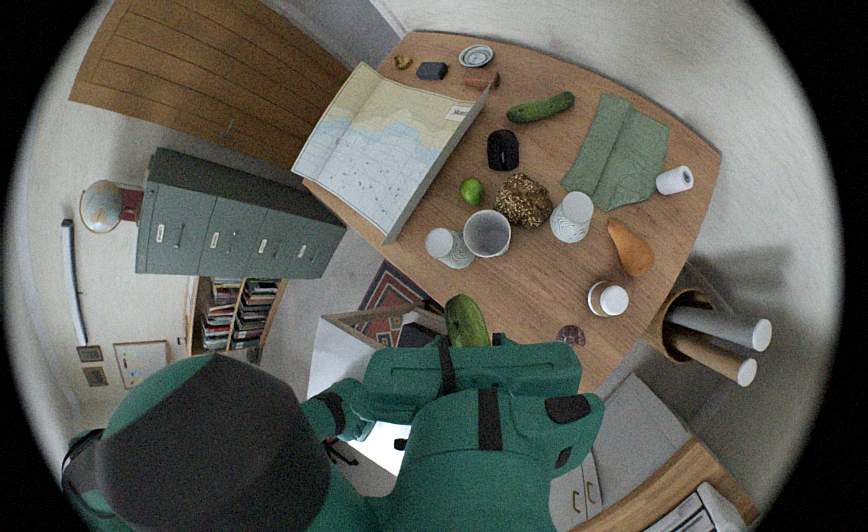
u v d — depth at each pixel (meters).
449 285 0.534
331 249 1.729
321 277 1.827
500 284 0.486
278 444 0.054
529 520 0.058
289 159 1.474
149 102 0.532
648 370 0.862
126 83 0.356
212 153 1.121
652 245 0.348
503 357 0.211
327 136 0.645
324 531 0.051
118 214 0.564
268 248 1.285
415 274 0.571
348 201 0.675
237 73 0.834
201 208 0.827
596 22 0.254
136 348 1.144
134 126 0.584
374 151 0.646
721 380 0.601
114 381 0.956
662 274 0.336
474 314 0.267
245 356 2.430
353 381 0.647
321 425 0.472
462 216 0.528
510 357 0.209
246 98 0.978
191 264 0.915
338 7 0.994
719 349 0.348
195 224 0.839
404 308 1.156
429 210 0.563
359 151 0.668
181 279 1.374
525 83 0.464
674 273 0.323
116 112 0.395
